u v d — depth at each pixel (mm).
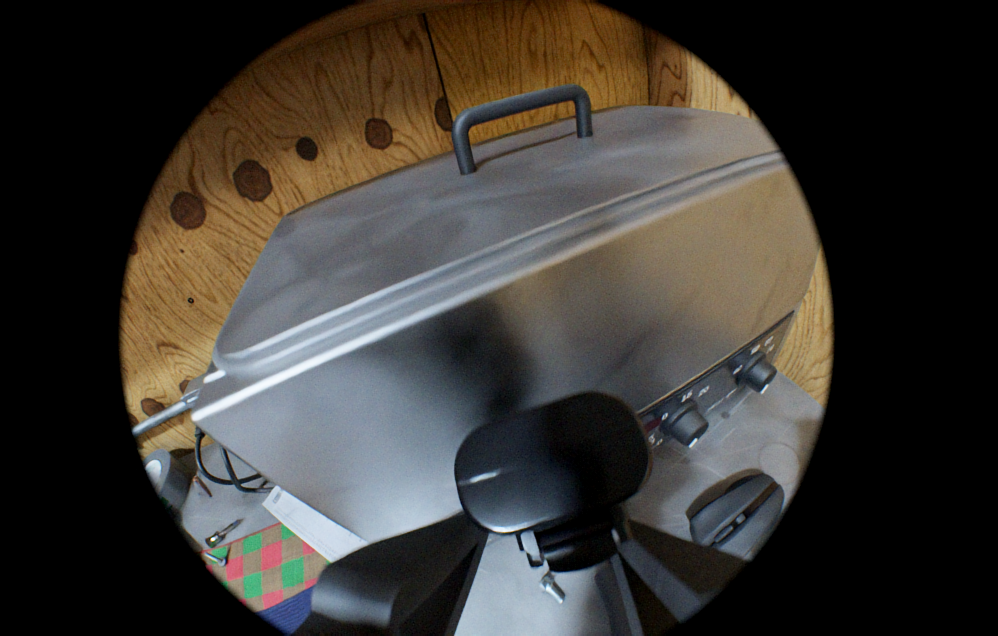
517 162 223
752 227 161
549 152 227
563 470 84
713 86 336
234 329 125
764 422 304
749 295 204
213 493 402
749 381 274
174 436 452
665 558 67
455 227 149
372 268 135
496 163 235
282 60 269
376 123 344
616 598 206
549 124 340
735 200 143
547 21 336
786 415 300
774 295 225
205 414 100
